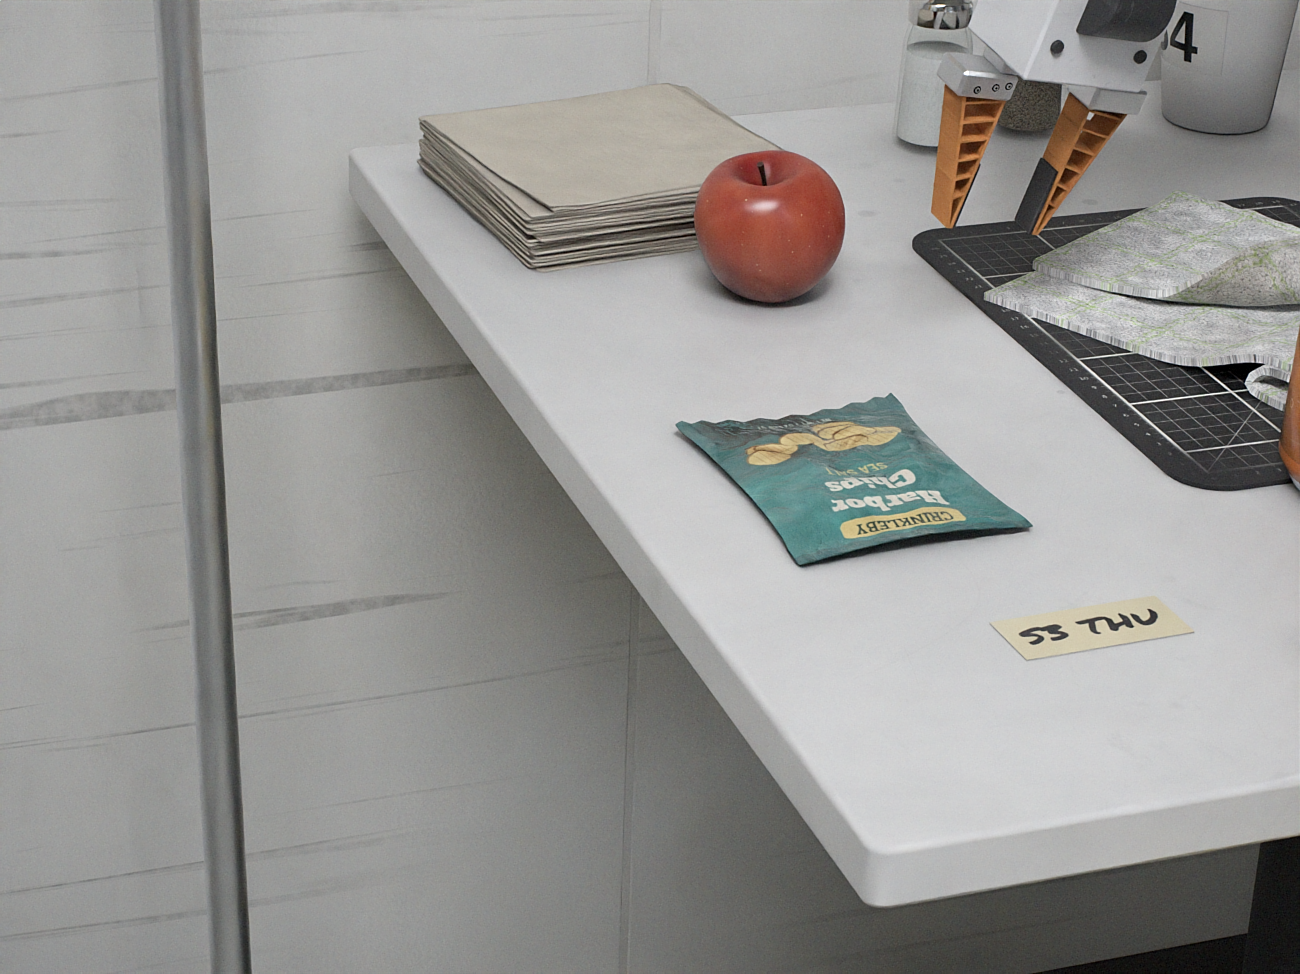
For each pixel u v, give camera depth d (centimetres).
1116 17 125.2
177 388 150.0
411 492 171.8
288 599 172.1
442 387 169.6
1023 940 201.6
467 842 183.3
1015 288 141.9
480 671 178.4
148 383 163.6
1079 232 149.9
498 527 174.7
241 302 163.4
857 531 118.8
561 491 175.1
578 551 177.2
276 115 159.5
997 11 128.8
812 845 192.2
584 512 125.4
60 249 158.7
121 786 173.7
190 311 148.0
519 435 172.6
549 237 142.9
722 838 189.6
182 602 170.0
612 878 188.1
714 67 166.8
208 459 150.8
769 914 193.5
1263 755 105.5
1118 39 127.5
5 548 164.9
